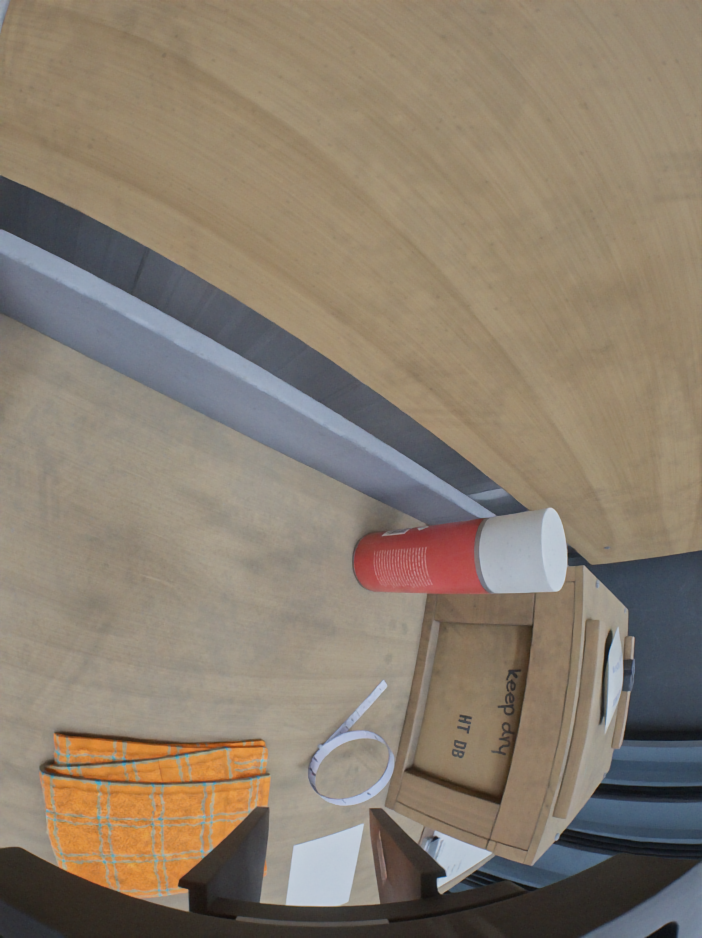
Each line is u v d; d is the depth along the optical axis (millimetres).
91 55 53
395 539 338
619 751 567
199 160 116
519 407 245
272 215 144
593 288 141
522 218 121
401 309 189
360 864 271
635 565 678
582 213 108
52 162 102
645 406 204
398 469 330
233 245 162
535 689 281
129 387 257
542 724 256
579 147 82
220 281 186
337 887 241
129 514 241
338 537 367
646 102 51
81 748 162
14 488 186
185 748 211
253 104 91
